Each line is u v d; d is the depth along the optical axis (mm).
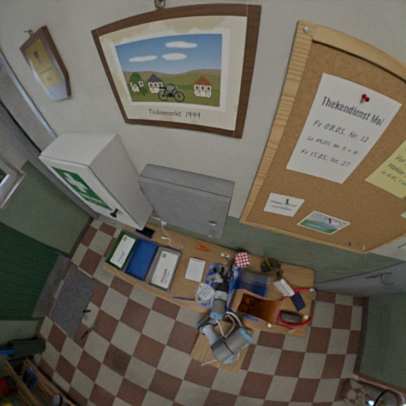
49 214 1431
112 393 957
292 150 286
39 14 132
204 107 273
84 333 1326
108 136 427
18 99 735
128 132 418
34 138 1002
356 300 1281
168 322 1433
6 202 919
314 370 971
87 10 146
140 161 524
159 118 327
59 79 277
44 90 335
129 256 999
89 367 1103
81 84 302
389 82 107
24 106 808
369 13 62
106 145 404
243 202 525
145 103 301
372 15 61
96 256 1856
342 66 131
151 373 1126
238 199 521
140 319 1451
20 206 1079
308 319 703
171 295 871
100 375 1066
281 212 473
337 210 366
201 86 238
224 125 294
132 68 234
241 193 488
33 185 1183
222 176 452
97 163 392
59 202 1540
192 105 277
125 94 291
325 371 931
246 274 907
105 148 404
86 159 379
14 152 916
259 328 730
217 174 452
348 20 84
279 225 545
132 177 566
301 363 1050
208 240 1018
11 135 812
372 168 225
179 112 299
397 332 624
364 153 212
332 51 123
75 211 1801
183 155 432
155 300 1563
